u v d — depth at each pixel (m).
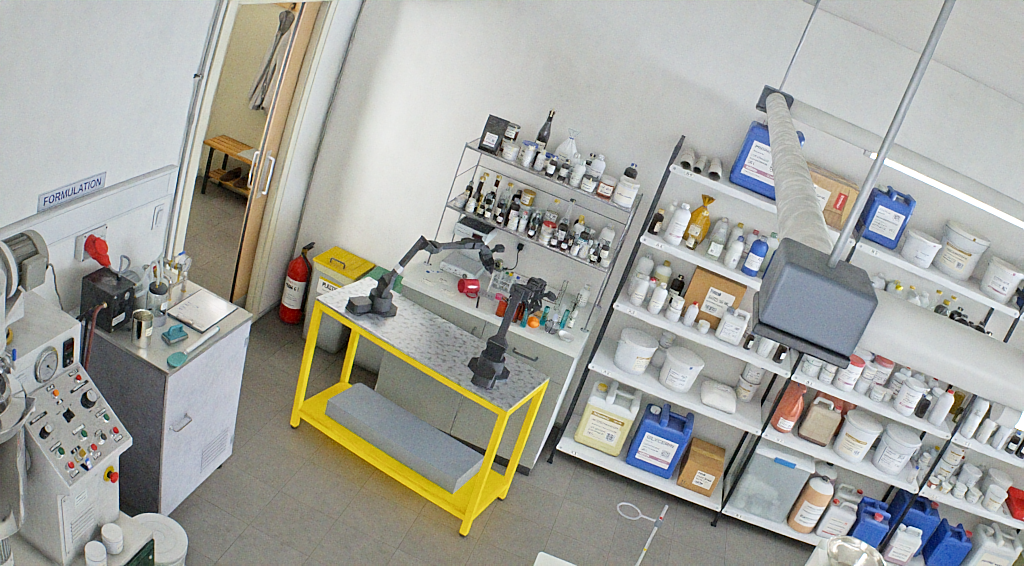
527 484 4.758
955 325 0.840
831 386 4.803
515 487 4.684
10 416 1.675
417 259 5.229
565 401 5.427
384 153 5.048
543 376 4.277
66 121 2.514
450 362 4.023
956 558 5.181
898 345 0.827
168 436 2.970
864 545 2.161
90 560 2.102
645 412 5.111
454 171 5.047
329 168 5.103
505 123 4.610
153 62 2.957
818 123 2.674
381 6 4.784
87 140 2.697
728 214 4.995
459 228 4.688
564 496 4.796
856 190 4.535
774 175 1.427
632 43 4.752
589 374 5.357
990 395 0.842
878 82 4.706
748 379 5.114
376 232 5.200
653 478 5.069
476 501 4.017
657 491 5.228
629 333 4.939
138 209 3.200
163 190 3.362
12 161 2.263
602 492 4.986
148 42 2.861
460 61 4.851
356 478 4.148
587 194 4.561
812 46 4.679
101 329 2.832
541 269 5.182
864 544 2.162
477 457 4.376
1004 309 4.564
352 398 4.364
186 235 5.596
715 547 4.891
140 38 2.794
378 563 3.653
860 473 5.418
